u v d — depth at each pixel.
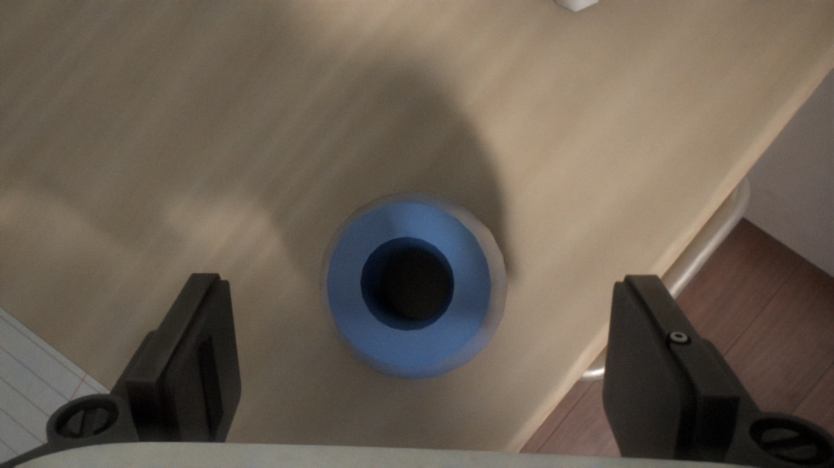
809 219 0.800
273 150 0.198
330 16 0.198
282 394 0.190
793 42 0.171
